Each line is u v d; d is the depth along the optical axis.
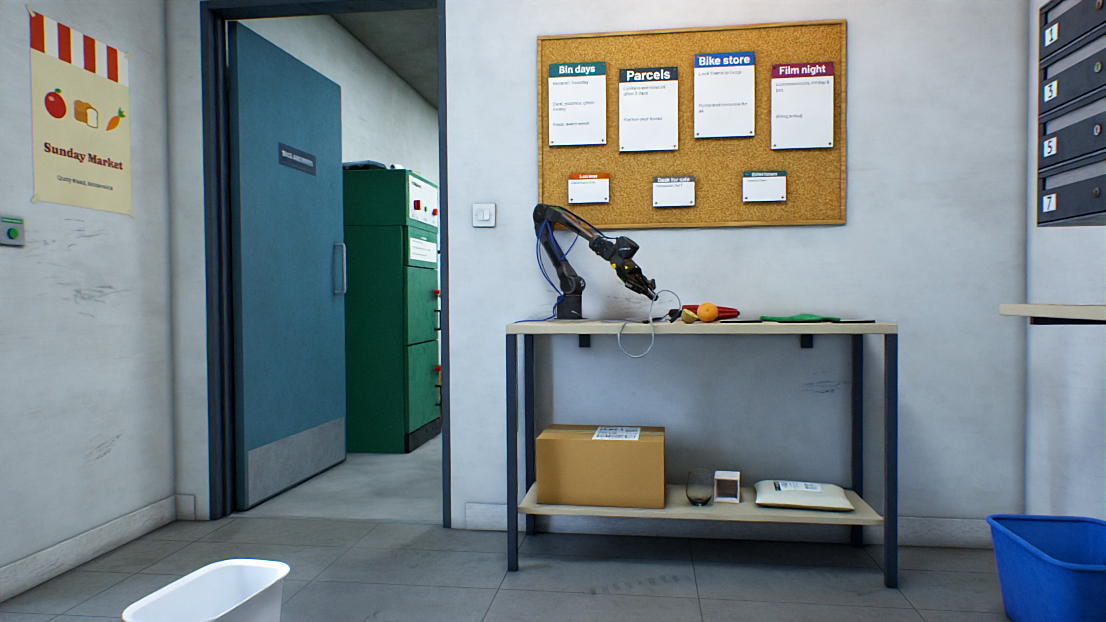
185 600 1.454
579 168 2.641
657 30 2.588
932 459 2.515
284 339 3.269
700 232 2.598
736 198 2.572
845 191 2.531
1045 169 1.800
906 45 2.494
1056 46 1.748
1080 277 2.157
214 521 2.852
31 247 2.227
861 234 2.528
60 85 2.339
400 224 4.036
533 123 2.667
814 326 2.169
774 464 2.584
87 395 2.444
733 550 2.483
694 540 2.587
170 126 2.853
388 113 5.279
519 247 2.685
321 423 3.609
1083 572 1.653
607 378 2.654
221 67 2.884
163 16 2.837
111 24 2.563
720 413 2.604
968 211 2.481
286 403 3.285
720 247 2.591
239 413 2.965
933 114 2.488
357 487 3.342
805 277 2.555
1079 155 1.658
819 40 2.523
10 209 2.155
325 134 3.662
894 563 2.156
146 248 2.732
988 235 2.475
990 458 2.491
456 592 2.147
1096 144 1.594
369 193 4.054
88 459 2.448
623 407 2.649
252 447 3.020
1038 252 2.387
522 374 2.694
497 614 1.997
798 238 2.555
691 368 2.614
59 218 2.332
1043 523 2.014
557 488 2.354
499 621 1.954
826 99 2.510
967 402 2.496
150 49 2.761
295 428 3.362
